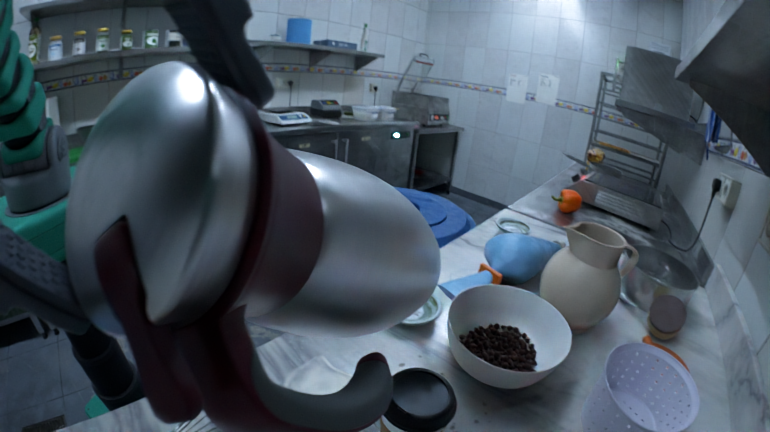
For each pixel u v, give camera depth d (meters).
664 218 1.086
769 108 0.299
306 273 0.098
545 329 0.404
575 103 2.605
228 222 0.056
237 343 0.064
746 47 0.176
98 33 1.208
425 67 3.608
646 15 1.880
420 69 3.642
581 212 1.017
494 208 3.459
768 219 0.312
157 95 0.058
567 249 0.458
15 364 0.676
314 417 0.071
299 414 0.067
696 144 0.968
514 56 2.880
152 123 0.055
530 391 0.347
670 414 0.237
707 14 0.895
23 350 0.778
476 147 3.437
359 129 2.306
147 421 0.231
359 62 2.864
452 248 0.697
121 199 0.052
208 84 0.057
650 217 0.903
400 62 3.350
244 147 0.062
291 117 1.999
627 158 2.385
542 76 2.747
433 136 3.777
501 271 0.552
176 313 0.051
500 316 0.451
